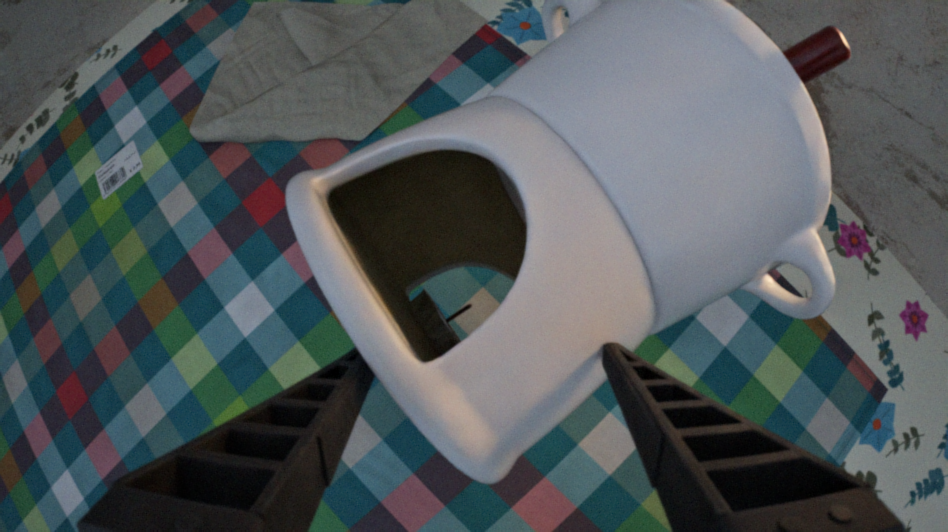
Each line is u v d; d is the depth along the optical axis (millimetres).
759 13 369
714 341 398
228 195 447
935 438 359
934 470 349
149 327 408
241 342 404
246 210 442
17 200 456
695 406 112
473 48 494
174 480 83
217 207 444
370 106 463
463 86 479
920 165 330
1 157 479
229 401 388
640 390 122
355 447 377
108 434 375
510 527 356
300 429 101
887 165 362
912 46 271
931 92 281
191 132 461
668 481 96
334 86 453
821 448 365
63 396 385
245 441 99
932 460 353
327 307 413
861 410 373
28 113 491
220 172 455
